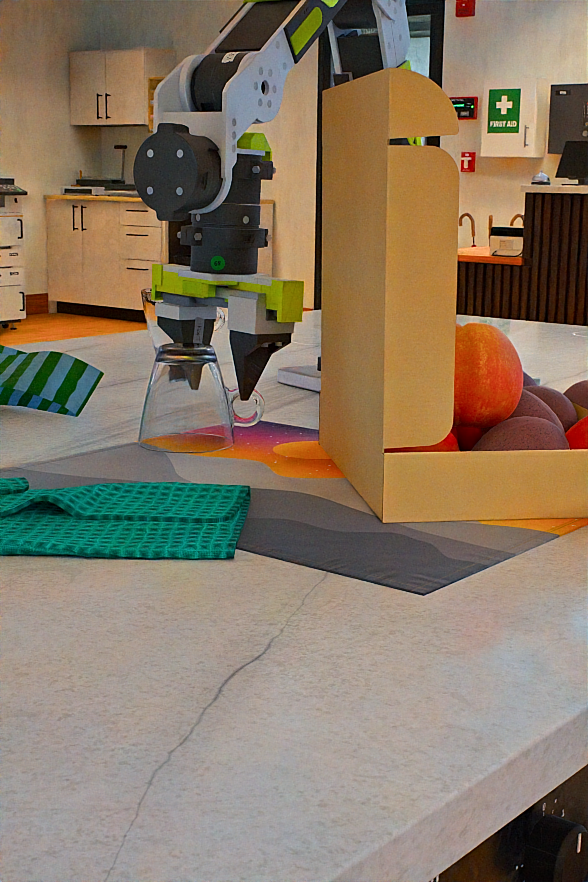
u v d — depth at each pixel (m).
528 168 7.945
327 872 0.432
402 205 0.823
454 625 0.671
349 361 0.960
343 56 1.252
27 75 9.591
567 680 0.599
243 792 0.487
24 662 0.612
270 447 1.091
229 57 1.037
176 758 0.514
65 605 0.693
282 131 9.095
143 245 9.273
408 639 0.649
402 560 0.777
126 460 1.034
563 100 7.628
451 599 0.712
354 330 0.937
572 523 0.865
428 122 0.811
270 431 1.159
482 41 8.016
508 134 7.835
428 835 0.476
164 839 0.452
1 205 8.726
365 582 0.739
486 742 0.533
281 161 9.140
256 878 0.427
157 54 9.460
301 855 0.442
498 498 0.866
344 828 0.461
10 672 0.599
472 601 0.709
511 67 7.918
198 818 0.467
